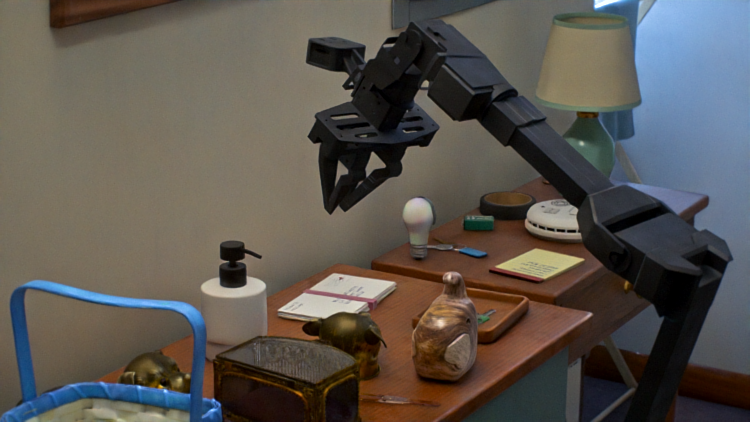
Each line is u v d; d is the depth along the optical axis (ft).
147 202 6.531
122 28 6.227
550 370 6.845
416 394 6.143
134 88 6.348
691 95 12.308
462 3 8.446
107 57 6.180
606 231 4.639
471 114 4.973
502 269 7.722
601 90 8.612
